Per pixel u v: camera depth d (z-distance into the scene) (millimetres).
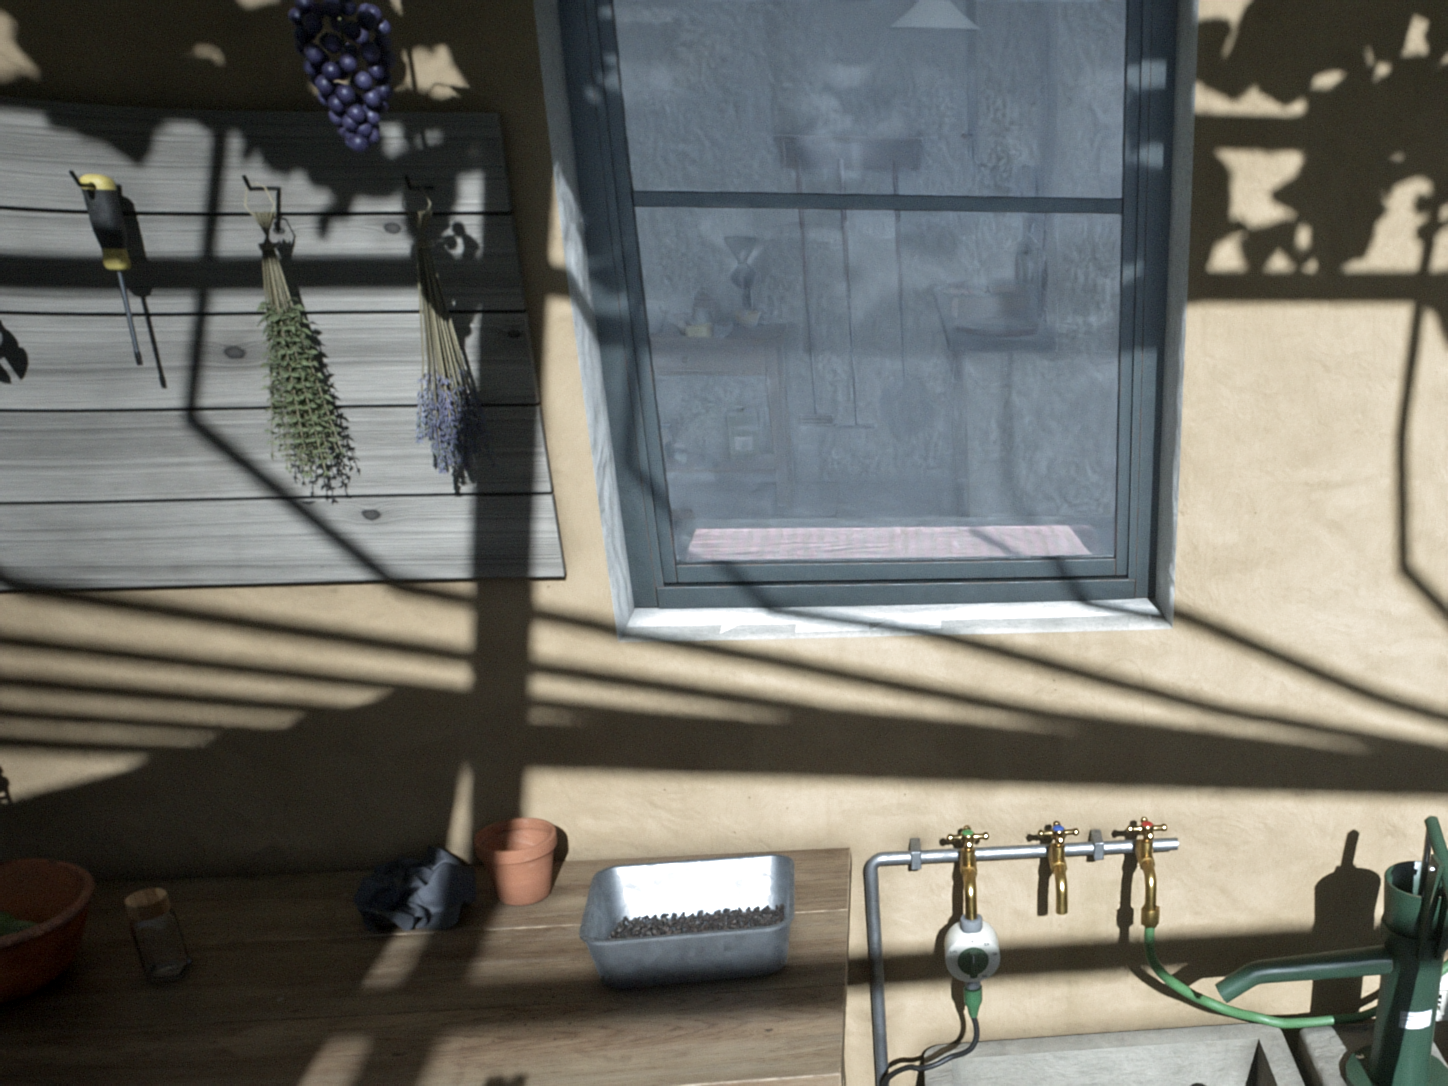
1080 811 2344
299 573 1986
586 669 2123
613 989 1927
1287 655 2274
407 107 1783
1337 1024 2480
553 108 1836
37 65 1717
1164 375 2189
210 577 1970
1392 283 2052
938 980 2443
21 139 1726
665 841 2260
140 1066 1752
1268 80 1916
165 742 2080
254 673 2056
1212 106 1919
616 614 2108
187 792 2116
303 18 1338
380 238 1823
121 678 2032
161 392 1862
